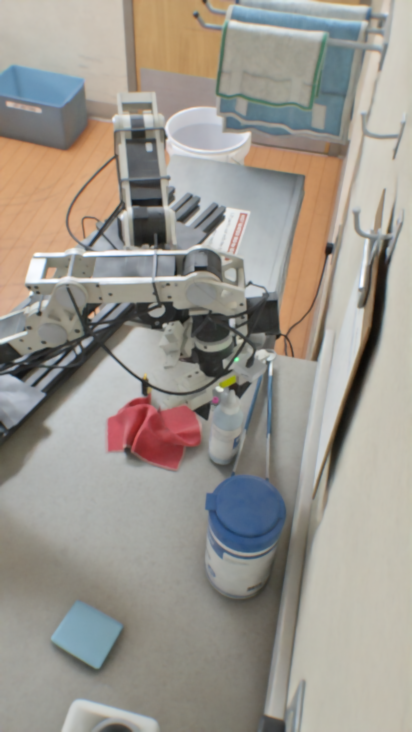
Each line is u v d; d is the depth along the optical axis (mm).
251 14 1814
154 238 941
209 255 910
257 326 959
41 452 1175
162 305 986
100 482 1138
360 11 1840
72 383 1283
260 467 1168
